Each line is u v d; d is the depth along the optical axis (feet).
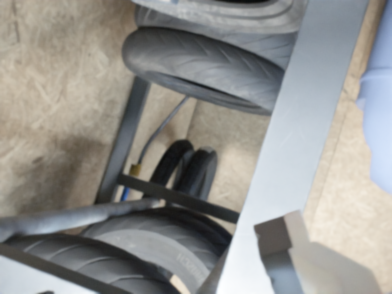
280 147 1.171
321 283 0.432
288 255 0.459
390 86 4.855
